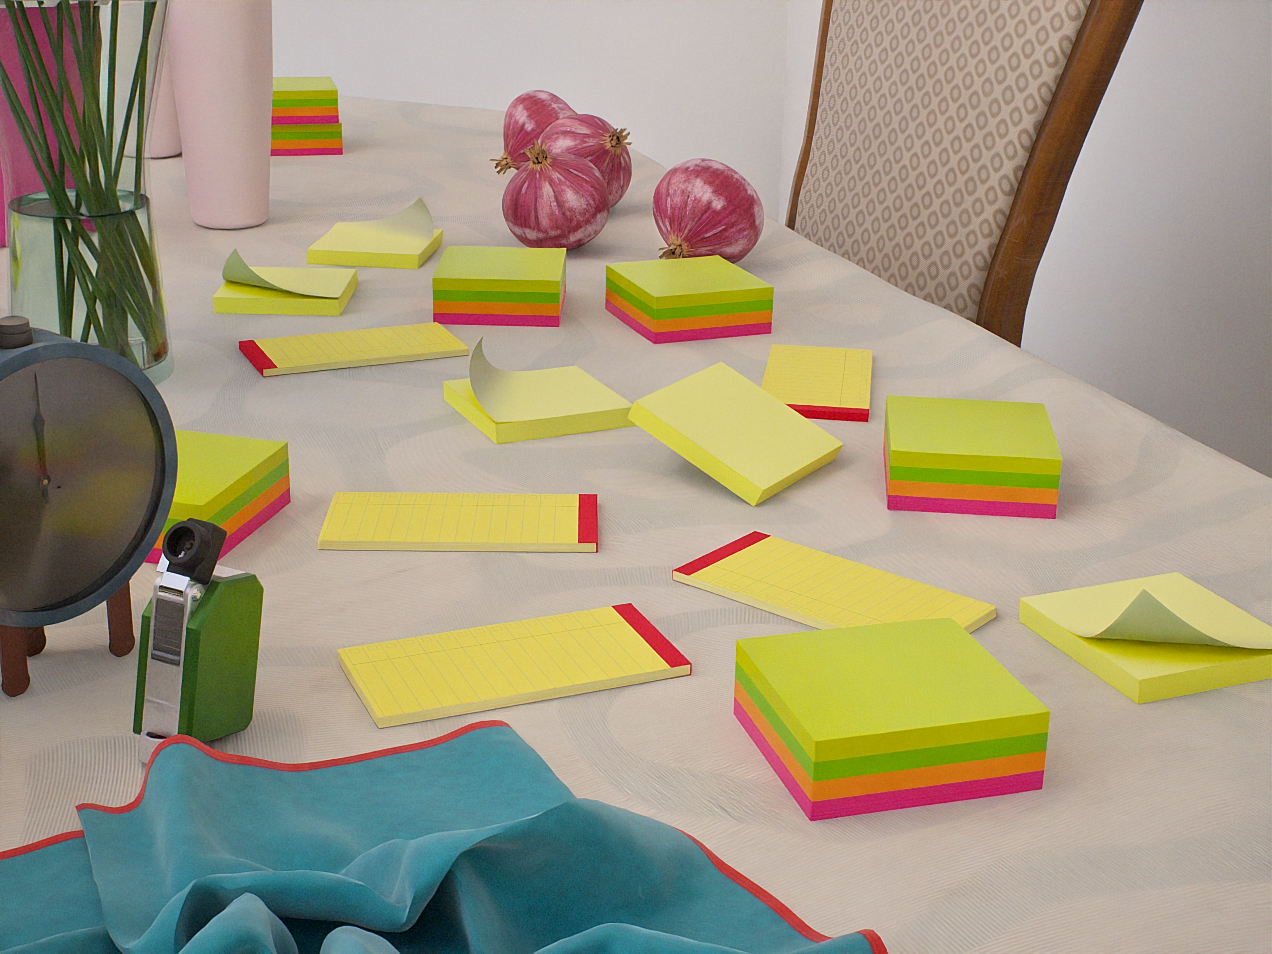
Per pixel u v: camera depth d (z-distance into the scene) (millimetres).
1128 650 694
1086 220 2557
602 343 1093
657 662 688
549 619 722
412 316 1139
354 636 714
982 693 617
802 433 900
